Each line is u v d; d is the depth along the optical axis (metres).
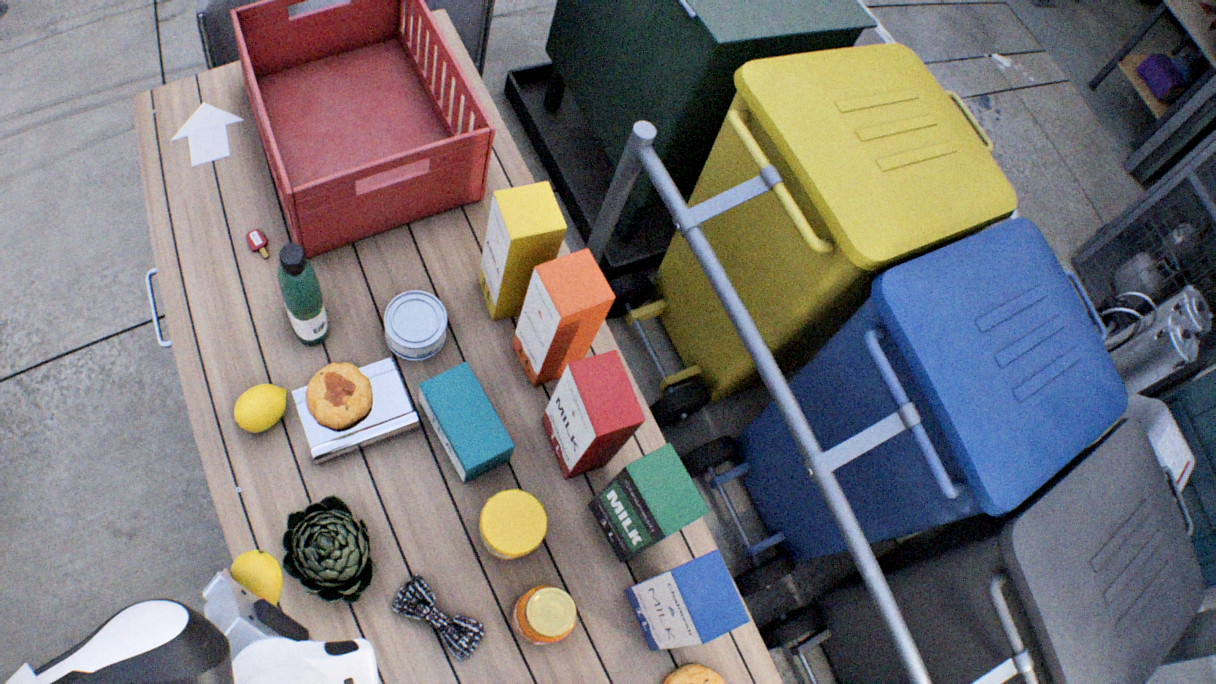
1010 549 1.069
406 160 0.993
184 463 1.715
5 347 1.705
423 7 1.103
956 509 1.194
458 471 0.997
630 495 0.868
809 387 1.526
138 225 1.939
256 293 1.052
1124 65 3.070
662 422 1.915
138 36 2.213
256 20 1.079
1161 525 1.118
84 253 1.868
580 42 1.939
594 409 0.867
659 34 1.593
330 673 0.556
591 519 1.019
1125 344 1.841
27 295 1.779
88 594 1.522
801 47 1.559
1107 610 1.021
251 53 1.137
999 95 2.999
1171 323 1.639
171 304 1.017
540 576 0.974
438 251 1.137
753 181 1.330
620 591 0.986
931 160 1.335
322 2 1.748
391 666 0.888
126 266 1.883
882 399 1.309
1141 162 2.977
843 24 1.532
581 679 0.927
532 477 1.027
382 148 1.184
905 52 1.492
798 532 1.761
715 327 1.822
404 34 1.245
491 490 1.009
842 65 1.401
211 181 1.110
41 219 1.877
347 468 0.981
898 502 1.351
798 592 1.893
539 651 0.933
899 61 1.456
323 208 0.993
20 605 1.456
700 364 1.965
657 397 2.042
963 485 1.149
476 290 1.123
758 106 1.334
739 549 1.913
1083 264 2.613
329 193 0.970
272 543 0.919
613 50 1.799
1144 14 4.145
